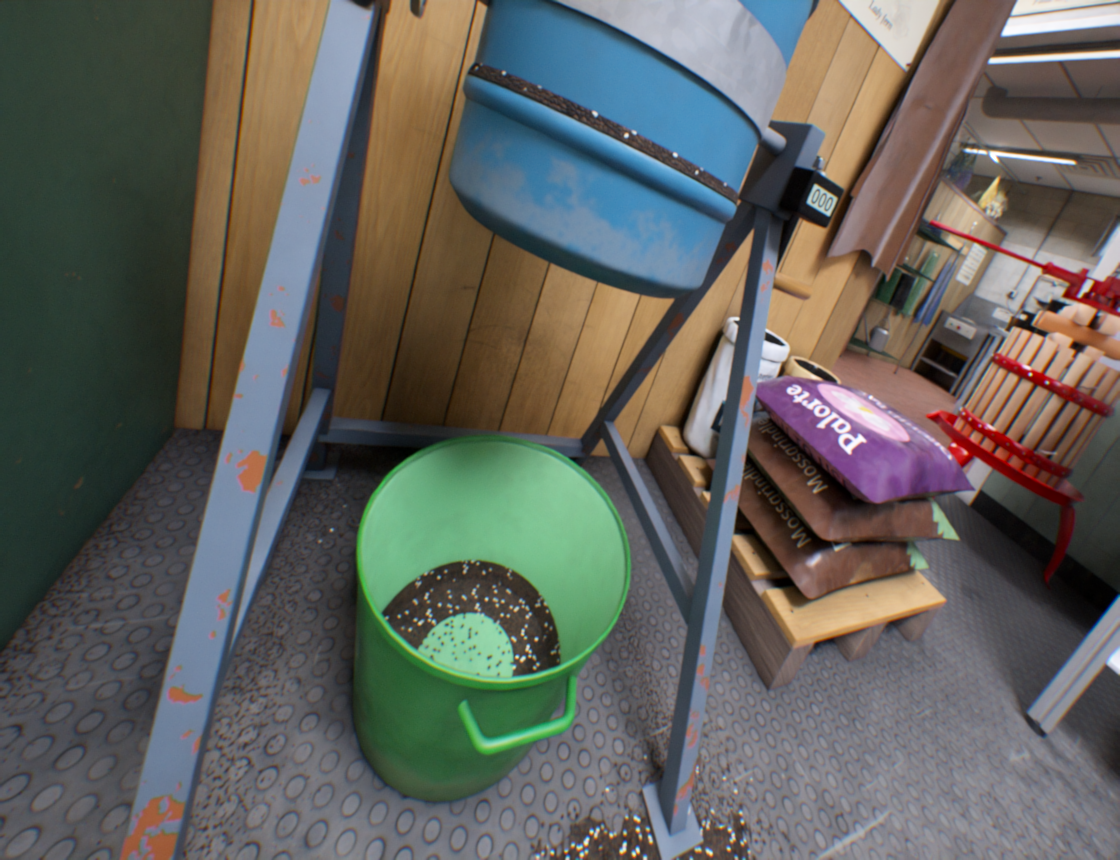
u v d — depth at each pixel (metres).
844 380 3.556
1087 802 0.881
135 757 0.440
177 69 0.544
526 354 1.010
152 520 0.629
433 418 0.969
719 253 0.698
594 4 0.333
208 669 0.315
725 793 0.629
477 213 0.412
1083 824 0.832
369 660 0.449
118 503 0.630
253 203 0.700
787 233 0.676
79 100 0.408
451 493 0.688
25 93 0.354
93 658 0.487
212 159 0.660
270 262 0.325
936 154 1.308
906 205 1.343
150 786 0.301
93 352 0.505
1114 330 1.533
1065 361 1.574
